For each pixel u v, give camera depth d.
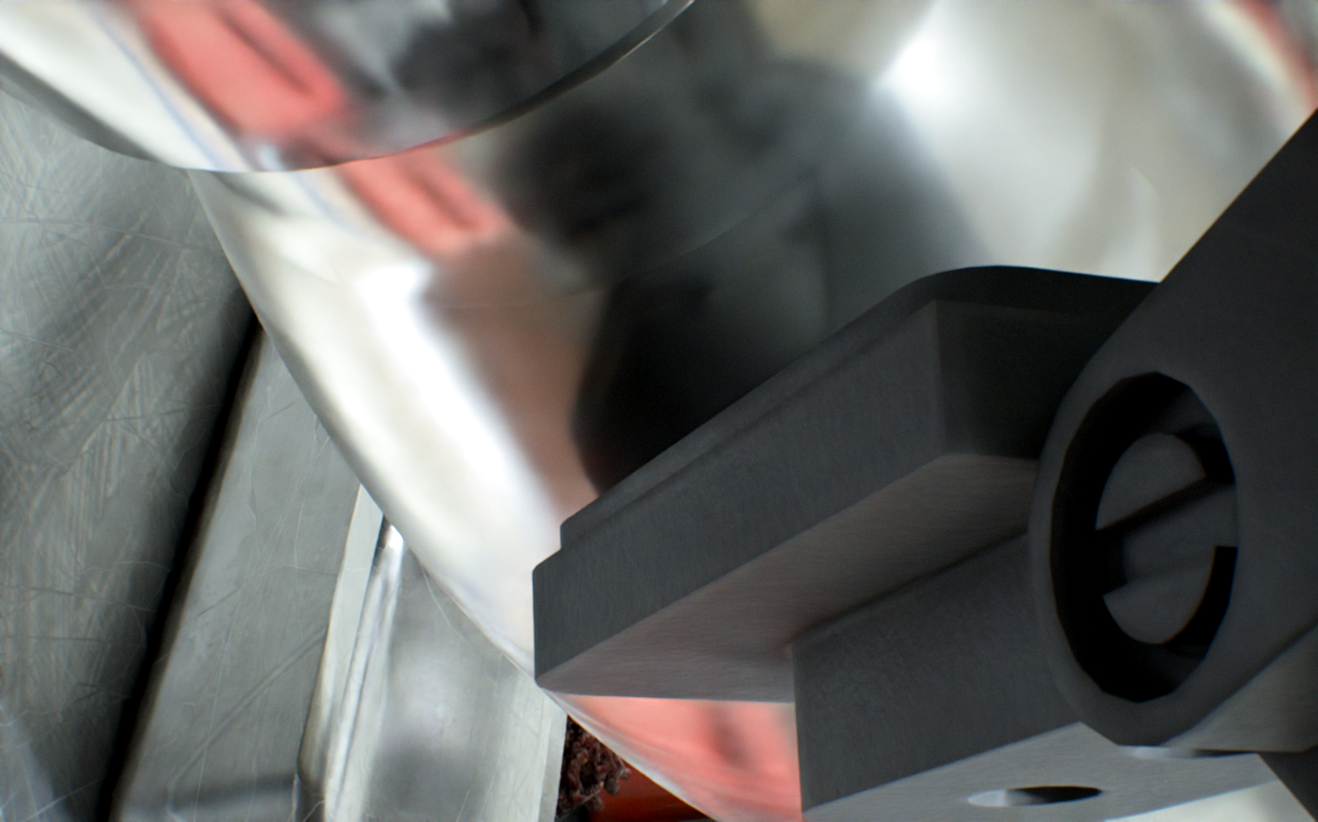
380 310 0.104
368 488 0.130
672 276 0.099
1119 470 0.072
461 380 0.106
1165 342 0.069
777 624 0.099
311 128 0.081
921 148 0.100
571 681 0.108
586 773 0.950
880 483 0.079
